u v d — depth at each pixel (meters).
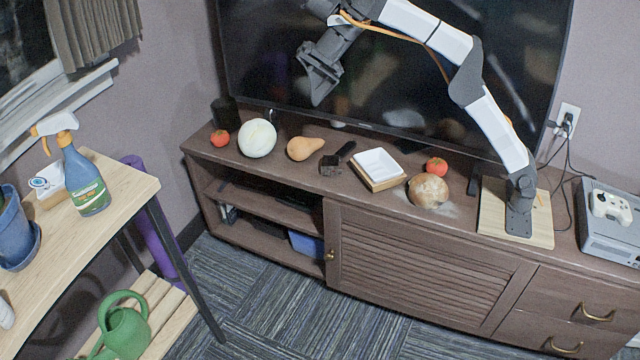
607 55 0.735
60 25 0.616
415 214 0.860
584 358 0.874
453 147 0.940
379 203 0.892
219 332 1.130
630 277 0.646
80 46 0.712
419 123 0.945
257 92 1.125
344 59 0.923
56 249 0.556
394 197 0.906
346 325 1.235
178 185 1.371
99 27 0.730
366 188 0.934
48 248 0.556
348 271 1.117
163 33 1.063
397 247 0.950
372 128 1.023
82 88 0.830
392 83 0.907
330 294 1.337
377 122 1.003
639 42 0.640
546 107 0.742
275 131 1.026
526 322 0.894
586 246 0.709
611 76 0.763
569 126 0.921
